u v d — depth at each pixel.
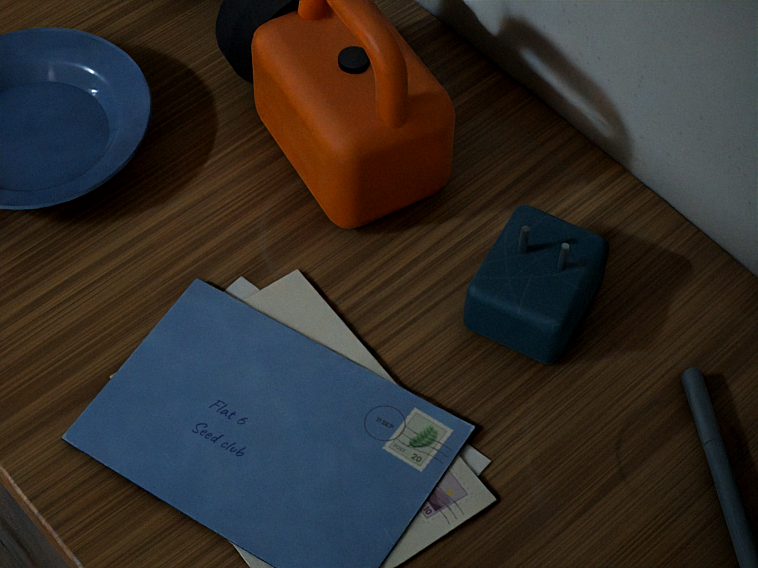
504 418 0.725
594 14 0.775
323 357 0.746
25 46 0.868
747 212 0.752
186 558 0.686
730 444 0.708
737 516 0.672
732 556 0.671
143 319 0.770
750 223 0.754
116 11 0.910
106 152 0.821
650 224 0.794
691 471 0.701
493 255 0.744
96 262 0.793
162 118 0.854
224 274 0.785
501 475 0.705
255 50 0.801
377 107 0.749
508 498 0.698
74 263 0.794
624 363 0.741
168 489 0.703
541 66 0.837
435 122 0.760
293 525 0.689
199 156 0.836
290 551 0.681
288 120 0.790
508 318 0.728
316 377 0.739
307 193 0.816
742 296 0.762
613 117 0.806
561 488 0.699
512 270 0.737
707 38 0.711
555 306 0.723
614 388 0.732
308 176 0.795
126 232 0.805
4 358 0.758
